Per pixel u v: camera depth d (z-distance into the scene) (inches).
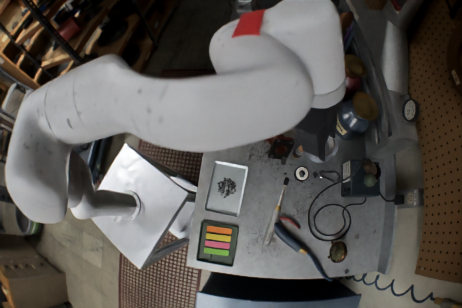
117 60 5.23
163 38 82.37
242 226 21.56
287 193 22.27
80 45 37.55
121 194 24.36
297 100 5.19
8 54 42.15
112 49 55.69
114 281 49.80
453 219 7.58
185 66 74.44
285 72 4.73
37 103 4.74
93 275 50.42
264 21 6.54
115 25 55.55
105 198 19.87
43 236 55.88
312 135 9.59
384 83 17.64
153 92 4.56
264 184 22.88
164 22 80.96
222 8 86.39
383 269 15.91
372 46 19.13
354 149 23.03
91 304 45.76
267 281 23.83
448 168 9.70
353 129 20.34
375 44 18.30
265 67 4.64
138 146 65.04
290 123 5.92
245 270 19.79
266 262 19.89
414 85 15.41
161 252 31.83
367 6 24.45
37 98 4.78
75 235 55.90
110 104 5.34
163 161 62.33
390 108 16.70
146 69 76.55
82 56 49.66
